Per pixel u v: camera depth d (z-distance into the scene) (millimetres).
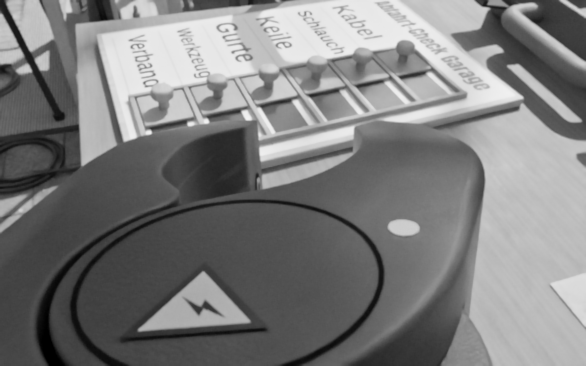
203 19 466
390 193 79
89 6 1600
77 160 1449
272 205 77
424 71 410
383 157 94
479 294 266
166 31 446
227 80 360
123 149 105
